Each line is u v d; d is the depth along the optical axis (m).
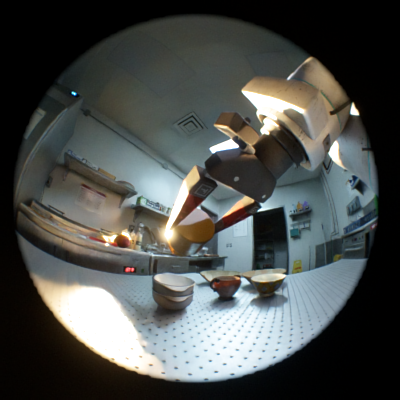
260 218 5.471
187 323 0.192
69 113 0.460
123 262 0.752
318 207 2.096
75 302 0.095
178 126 1.746
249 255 2.897
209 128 1.757
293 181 2.733
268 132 0.102
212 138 1.944
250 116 1.439
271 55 0.435
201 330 0.161
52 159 0.582
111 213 1.397
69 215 0.883
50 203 0.657
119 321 0.130
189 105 1.397
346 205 0.970
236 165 0.113
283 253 3.712
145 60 0.678
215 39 0.434
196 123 1.676
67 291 0.110
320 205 2.065
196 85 1.106
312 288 0.215
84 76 0.485
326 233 1.715
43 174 0.466
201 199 0.147
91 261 0.529
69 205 0.903
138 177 1.874
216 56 0.684
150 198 2.007
